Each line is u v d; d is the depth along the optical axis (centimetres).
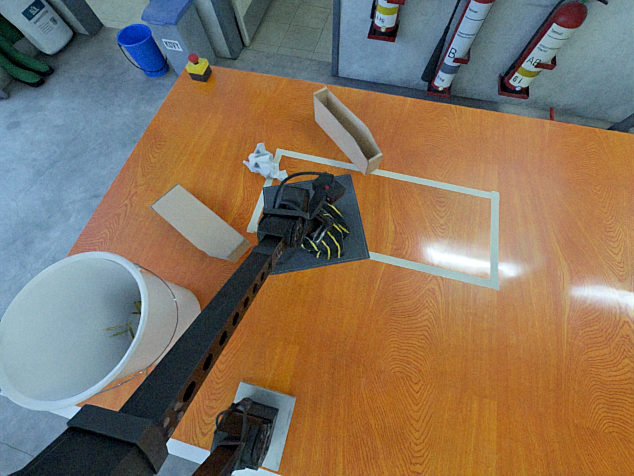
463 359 63.1
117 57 214.2
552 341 64.2
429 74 169.3
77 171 173.0
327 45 213.8
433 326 66.0
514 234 74.6
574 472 54.8
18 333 44.8
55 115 191.9
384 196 80.1
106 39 223.1
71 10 206.6
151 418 16.5
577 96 169.4
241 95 97.1
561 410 58.9
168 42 176.7
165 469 113.6
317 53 210.5
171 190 75.8
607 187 79.6
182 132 91.2
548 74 161.7
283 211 46.3
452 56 153.2
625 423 57.8
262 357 64.2
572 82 162.4
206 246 68.6
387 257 72.9
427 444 57.1
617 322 65.4
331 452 57.0
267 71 204.3
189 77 101.3
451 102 188.3
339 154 86.3
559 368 62.0
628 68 148.1
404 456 56.4
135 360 45.0
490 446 56.8
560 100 174.6
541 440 57.0
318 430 58.5
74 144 181.5
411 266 71.8
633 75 150.6
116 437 14.5
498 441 57.1
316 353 64.3
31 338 46.5
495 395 60.2
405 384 61.4
